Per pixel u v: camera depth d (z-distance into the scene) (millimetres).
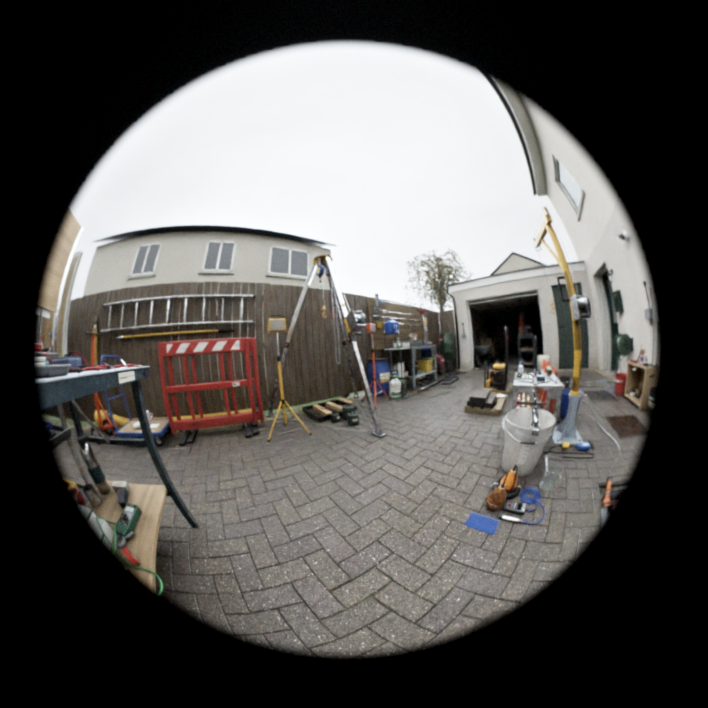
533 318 5773
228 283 1890
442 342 4495
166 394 1112
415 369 3196
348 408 1927
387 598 147
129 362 1054
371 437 1477
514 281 3002
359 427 1718
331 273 1962
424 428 1518
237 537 383
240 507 586
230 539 355
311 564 321
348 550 403
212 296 1714
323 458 1177
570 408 555
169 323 1435
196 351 1342
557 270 1898
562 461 385
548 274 2150
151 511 164
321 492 800
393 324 3101
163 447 896
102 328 732
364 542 443
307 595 165
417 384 3411
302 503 700
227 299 1893
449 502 580
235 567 213
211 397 1738
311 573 275
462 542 316
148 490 246
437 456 1025
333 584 228
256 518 538
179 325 1489
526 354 3681
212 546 272
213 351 1450
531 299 3170
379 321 3393
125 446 599
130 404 1006
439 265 11836
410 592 156
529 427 686
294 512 626
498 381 1972
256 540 398
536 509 249
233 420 1519
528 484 431
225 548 293
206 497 573
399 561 316
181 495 496
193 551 190
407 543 402
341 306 1832
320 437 1533
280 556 340
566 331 2003
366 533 495
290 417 2069
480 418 1434
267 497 714
